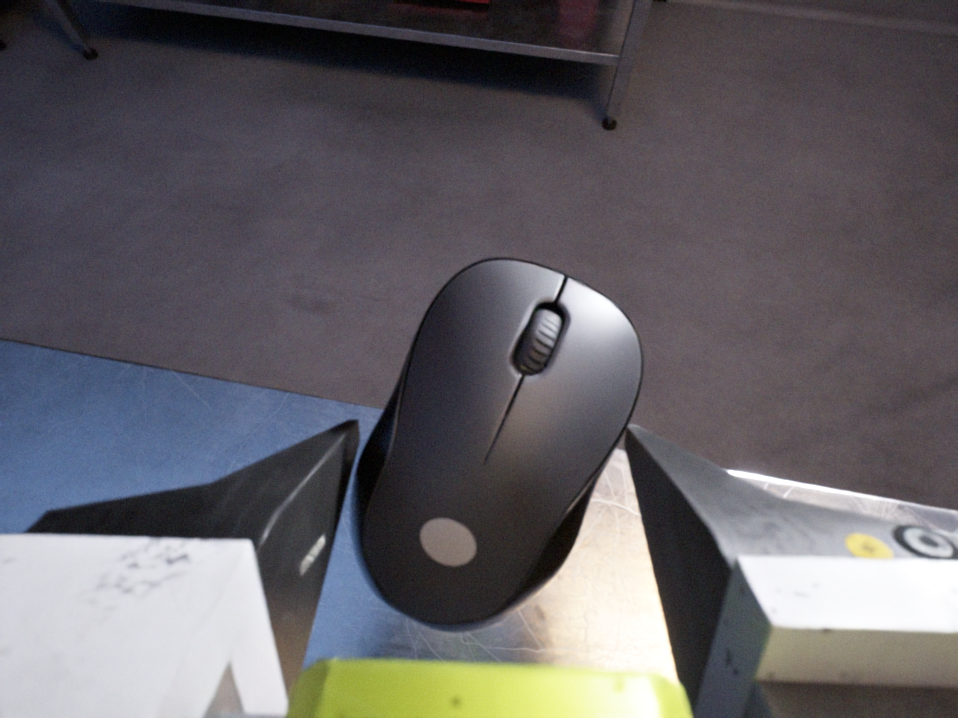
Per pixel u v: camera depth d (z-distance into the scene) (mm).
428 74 1762
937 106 1709
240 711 76
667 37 1865
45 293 1352
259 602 82
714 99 1716
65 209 1481
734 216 1489
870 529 84
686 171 1567
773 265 1411
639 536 274
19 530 273
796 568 74
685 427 1200
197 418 302
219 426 300
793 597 69
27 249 1416
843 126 1662
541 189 1530
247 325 1314
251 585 79
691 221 1479
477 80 1750
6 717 56
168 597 69
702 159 1591
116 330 1304
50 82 1728
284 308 1337
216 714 69
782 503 93
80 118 1651
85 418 301
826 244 1445
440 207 1495
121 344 1286
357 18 1533
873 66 1800
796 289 1376
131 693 58
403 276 1385
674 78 1763
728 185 1543
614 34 1508
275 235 1444
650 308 1346
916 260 1423
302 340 1295
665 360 1278
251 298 1350
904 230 1470
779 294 1369
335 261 1406
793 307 1351
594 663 248
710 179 1553
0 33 1845
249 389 311
